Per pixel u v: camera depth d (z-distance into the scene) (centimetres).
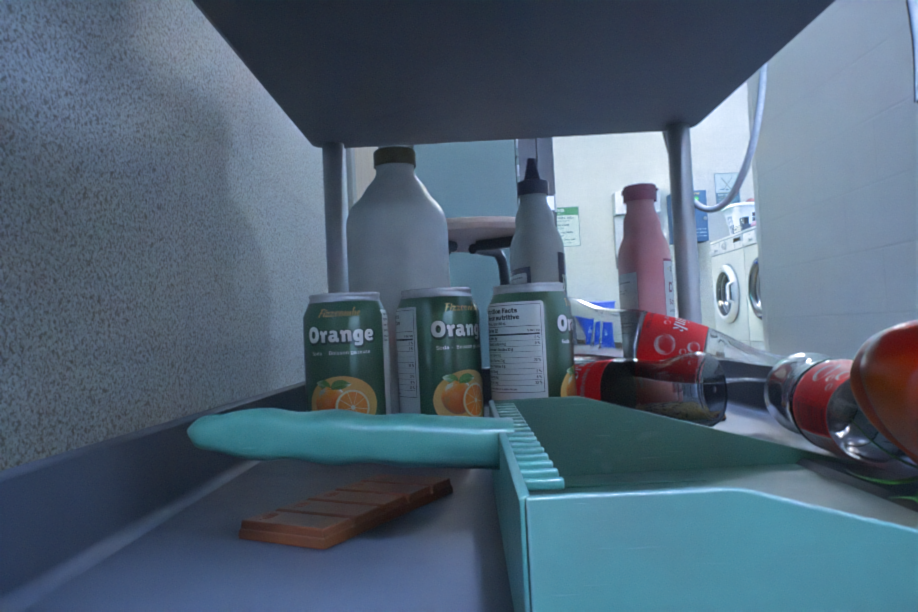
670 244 667.5
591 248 671.9
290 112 72.1
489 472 44.7
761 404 67.8
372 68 61.4
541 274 69.4
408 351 53.8
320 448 28.0
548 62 62.0
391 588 25.0
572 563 16.8
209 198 66.0
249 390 75.1
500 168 319.7
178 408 56.6
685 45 59.7
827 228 250.7
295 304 97.3
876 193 220.1
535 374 52.7
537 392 52.7
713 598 16.7
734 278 536.2
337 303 53.6
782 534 16.7
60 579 27.4
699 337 60.2
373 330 54.2
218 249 67.8
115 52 49.1
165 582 26.8
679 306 82.7
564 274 70.6
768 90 292.3
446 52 58.7
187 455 41.0
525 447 25.2
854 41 228.0
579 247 672.2
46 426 39.0
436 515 34.7
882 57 213.5
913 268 203.8
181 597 25.1
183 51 61.5
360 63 60.1
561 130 83.5
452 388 52.9
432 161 320.4
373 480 39.9
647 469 40.7
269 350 83.5
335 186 83.2
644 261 70.0
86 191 44.4
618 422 40.8
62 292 41.2
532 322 52.9
